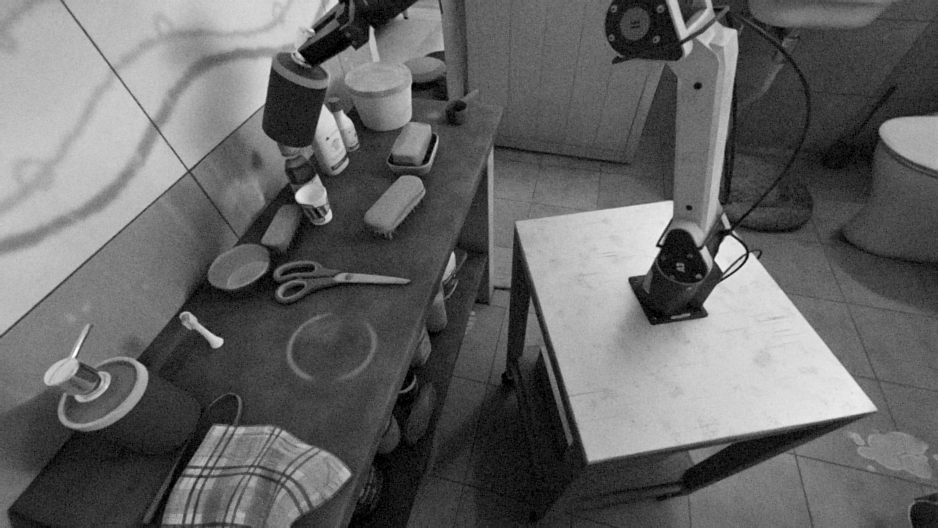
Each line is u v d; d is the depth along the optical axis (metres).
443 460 1.129
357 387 0.489
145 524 0.404
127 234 0.490
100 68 0.433
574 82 1.722
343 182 0.750
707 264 0.464
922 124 1.334
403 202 0.646
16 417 0.413
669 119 2.027
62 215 0.422
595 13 1.503
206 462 0.428
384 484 0.828
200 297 0.588
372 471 0.752
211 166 0.590
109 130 0.452
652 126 2.077
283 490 0.388
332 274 0.593
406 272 0.603
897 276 1.476
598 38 1.565
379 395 0.481
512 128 1.982
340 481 0.420
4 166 0.372
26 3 0.368
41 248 0.410
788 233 1.634
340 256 0.630
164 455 0.446
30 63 0.377
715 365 0.533
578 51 1.624
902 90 1.686
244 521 0.386
